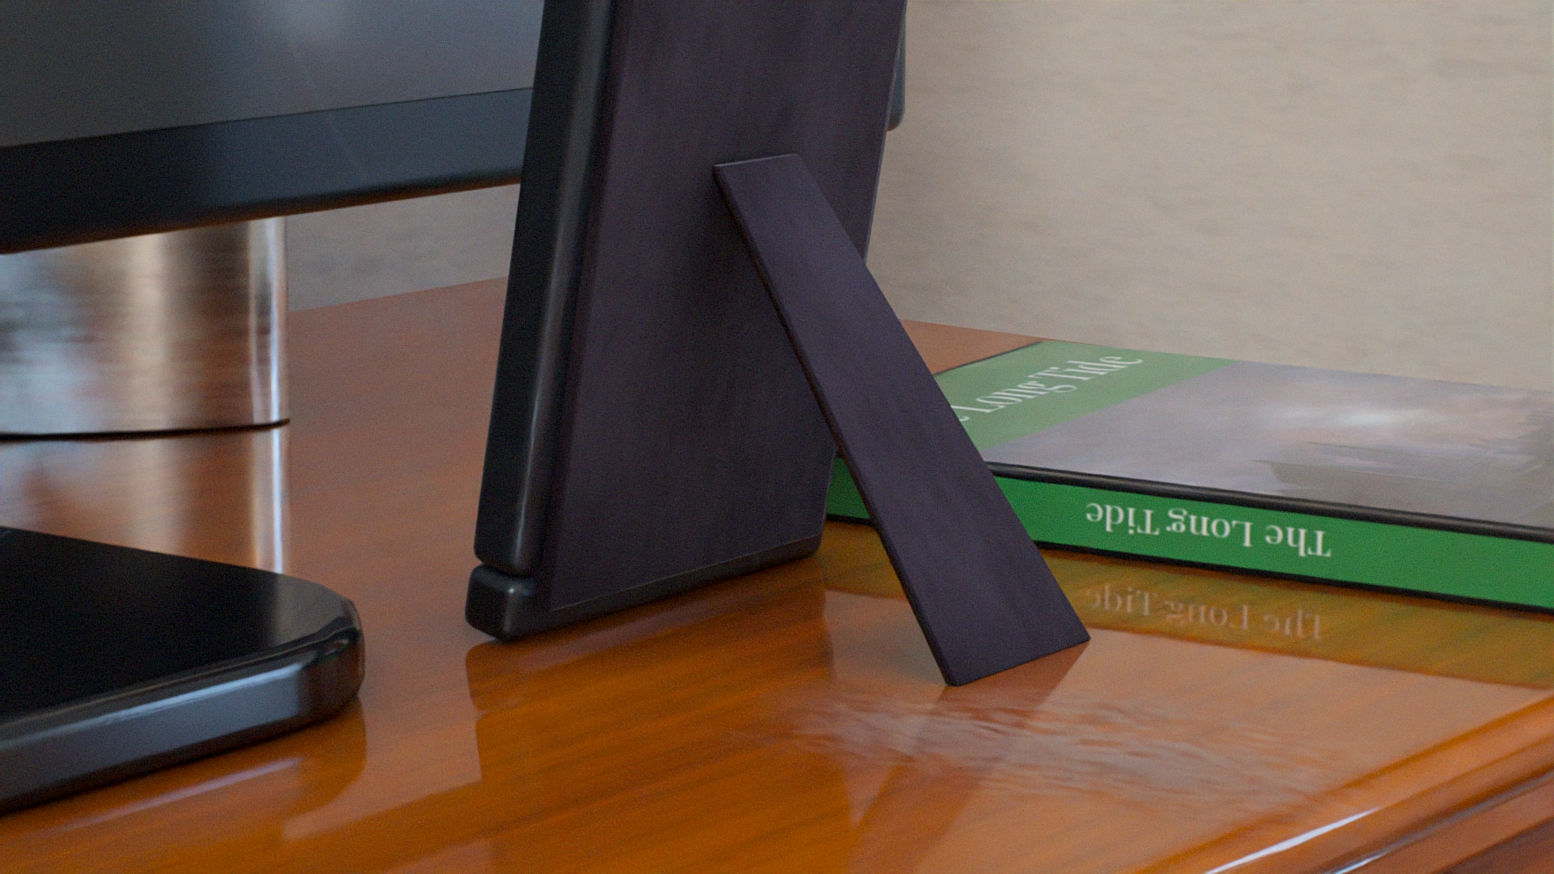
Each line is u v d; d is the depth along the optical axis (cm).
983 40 104.5
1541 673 62.9
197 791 55.8
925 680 62.3
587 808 55.0
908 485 63.6
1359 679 62.5
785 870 52.2
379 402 86.3
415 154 72.1
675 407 65.7
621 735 58.9
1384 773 57.4
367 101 70.8
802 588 68.6
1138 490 70.7
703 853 52.9
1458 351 96.6
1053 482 71.6
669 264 64.3
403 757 57.6
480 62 73.1
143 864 52.3
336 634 59.7
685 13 62.7
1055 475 71.6
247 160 68.7
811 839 53.6
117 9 65.9
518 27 73.8
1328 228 98.5
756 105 65.0
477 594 64.5
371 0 70.6
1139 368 82.9
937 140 106.0
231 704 57.4
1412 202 96.8
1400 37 96.4
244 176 68.7
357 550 71.5
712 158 64.5
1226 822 54.5
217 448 81.0
